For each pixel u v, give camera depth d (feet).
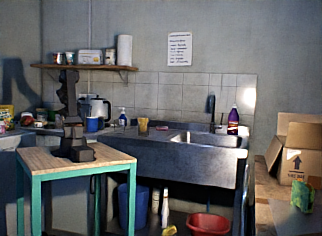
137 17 7.338
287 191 3.626
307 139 3.636
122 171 5.851
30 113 7.401
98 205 5.828
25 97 7.903
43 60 8.366
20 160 4.478
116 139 5.796
